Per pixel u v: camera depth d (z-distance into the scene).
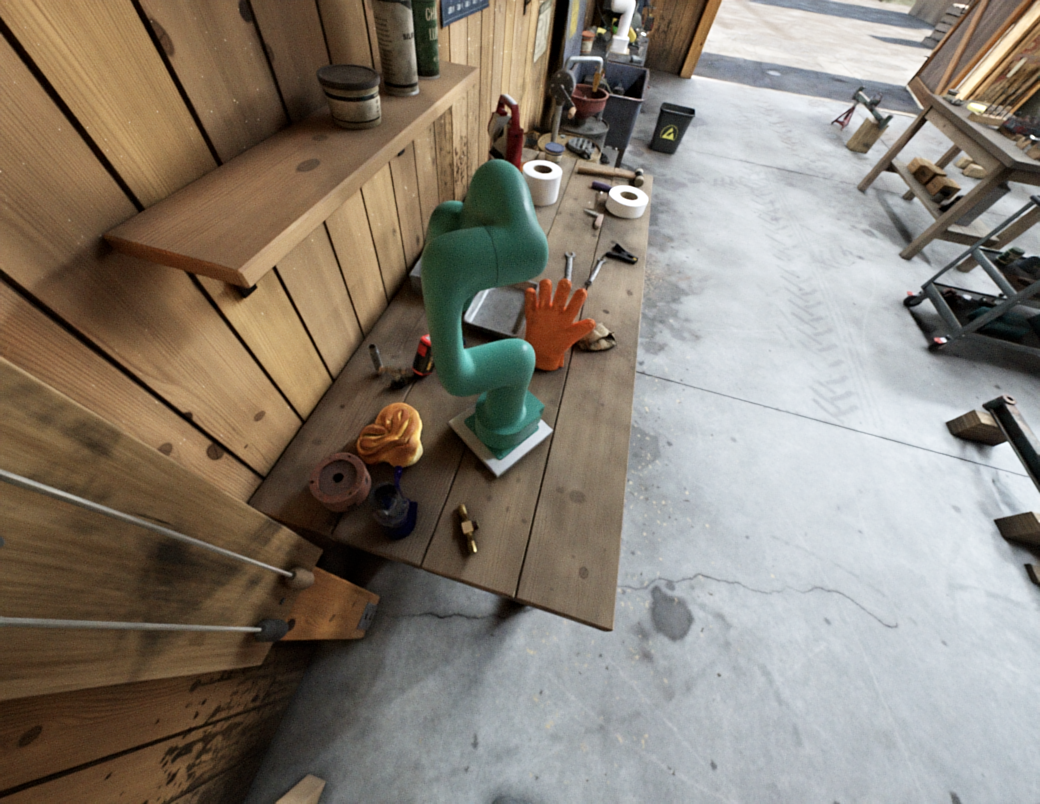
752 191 3.626
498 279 0.468
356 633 1.201
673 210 3.270
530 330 0.880
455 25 1.004
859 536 1.666
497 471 0.776
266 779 1.082
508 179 0.460
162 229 0.398
